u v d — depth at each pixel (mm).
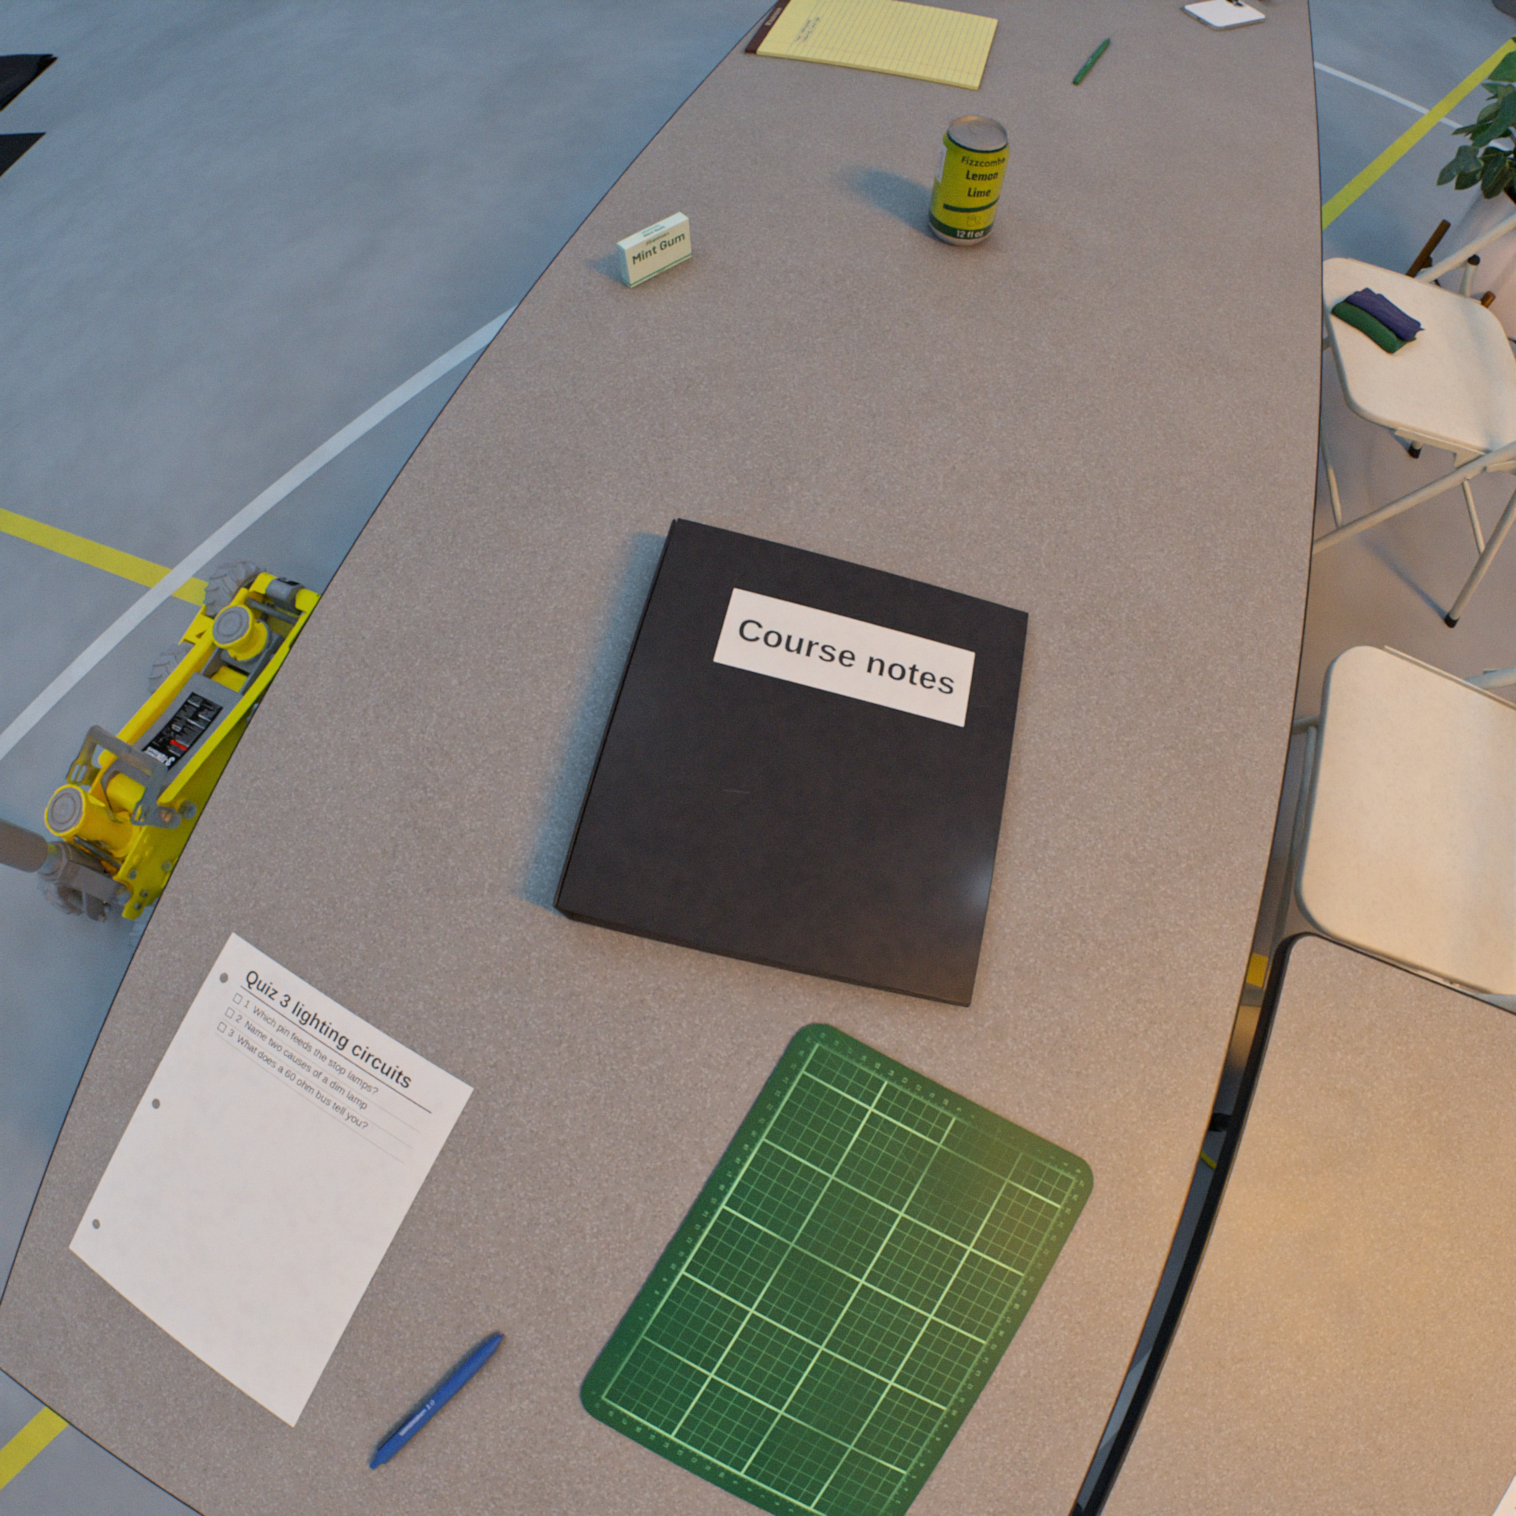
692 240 811
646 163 859
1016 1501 463
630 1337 501
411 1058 560
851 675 616
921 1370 493
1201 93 940
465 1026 569
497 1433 479
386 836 612
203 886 598
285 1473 462
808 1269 516
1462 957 861
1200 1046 561
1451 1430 457
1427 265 1583
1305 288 808
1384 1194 521
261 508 1592
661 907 553
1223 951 582
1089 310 781
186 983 574
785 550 640
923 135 879
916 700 617
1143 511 701
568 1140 545
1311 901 895
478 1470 470
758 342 761
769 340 762
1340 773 943
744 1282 513
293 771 628
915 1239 521
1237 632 664
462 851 608
